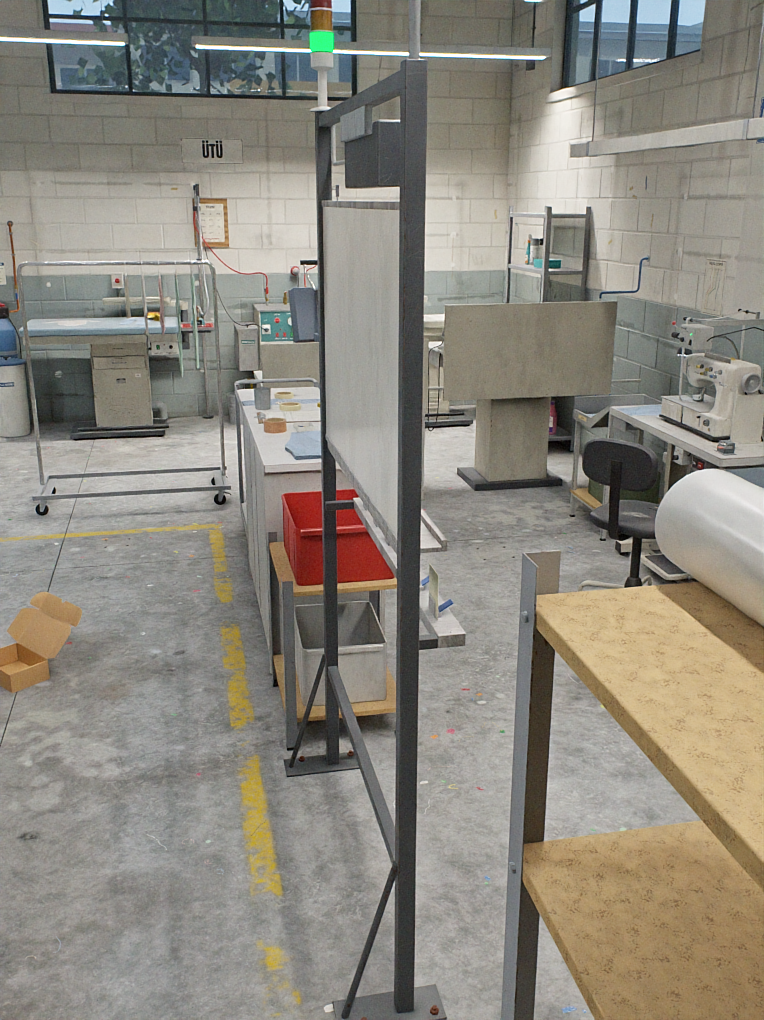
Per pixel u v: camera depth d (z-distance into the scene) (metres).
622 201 6.275
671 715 0.661
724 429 4.320
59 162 7.601
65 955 2.420
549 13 7.269
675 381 5.741
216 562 5.020
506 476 6.300
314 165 7.996
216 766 3.216
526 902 0.963
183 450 7.261
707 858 0.920
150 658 3.970
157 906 2.584
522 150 7.971
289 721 3.275
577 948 0.810
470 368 5.908
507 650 4.045
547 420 6.244
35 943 2.459
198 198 7.345
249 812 2.976
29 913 2.561
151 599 4.555
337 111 2.323
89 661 3.945
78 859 2.767
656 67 5.712
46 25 7.390
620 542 5.112
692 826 0.967
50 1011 2.256
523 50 6.856
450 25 7.898
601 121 6.508
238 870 2.720
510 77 8.114
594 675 0.719
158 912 2.562
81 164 7.637
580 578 4.817
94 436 7.558
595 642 0.769
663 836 0.951
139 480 6.483
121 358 7.454
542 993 2.306
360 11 7.730
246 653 4.014
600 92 6.500
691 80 5.384
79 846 2.822
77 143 7.591
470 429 7.945
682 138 4.218
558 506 5.949
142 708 3.581
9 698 3.654
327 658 3.090
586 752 3.302
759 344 4.892
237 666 3.902
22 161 7.546
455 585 4.726
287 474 3.616
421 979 2.345
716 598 0.855
